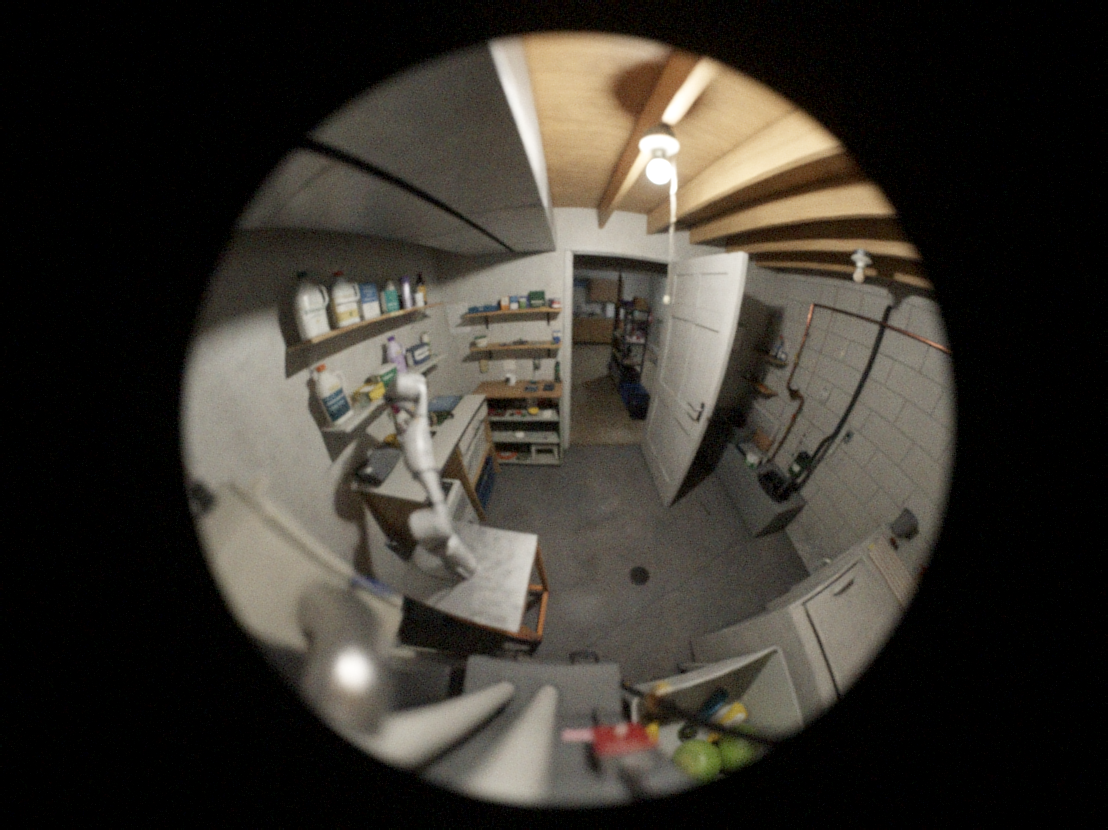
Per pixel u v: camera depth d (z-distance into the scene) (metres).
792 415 1.411
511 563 0.654
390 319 1.070
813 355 1.179
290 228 0.255
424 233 0.650
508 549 0.700
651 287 6.034
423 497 0.857
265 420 0.356
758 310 1.626
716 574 1.232
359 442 0.894
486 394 1.741
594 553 1.505
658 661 0.791
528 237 1.019
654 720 0.305
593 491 2.040
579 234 1.391
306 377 0.545
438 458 1.086
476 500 1.552
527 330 1.846
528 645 0.917
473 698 0.177
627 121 0.334
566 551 1.521
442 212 0.497
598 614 1.103
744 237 1.081
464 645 0.857
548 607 1.146
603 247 1.440
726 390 2.156
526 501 1.926
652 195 0.916
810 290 1.053
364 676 0.058
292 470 0.469
